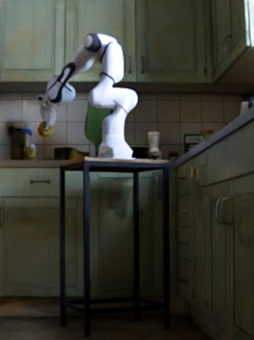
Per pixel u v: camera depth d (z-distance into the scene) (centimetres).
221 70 373.2
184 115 426.0
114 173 359.9
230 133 222.4
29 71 391.0
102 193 358.6
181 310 360.4
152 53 396.3
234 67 354.9
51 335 296.1
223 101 428.5
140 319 346.9
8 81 389.1
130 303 359.1
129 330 311.3
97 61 393.7
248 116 194.2
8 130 415.0
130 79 393.7
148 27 397.7
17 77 389.7
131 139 422.4
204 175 278.3
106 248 356.0
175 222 359.5
